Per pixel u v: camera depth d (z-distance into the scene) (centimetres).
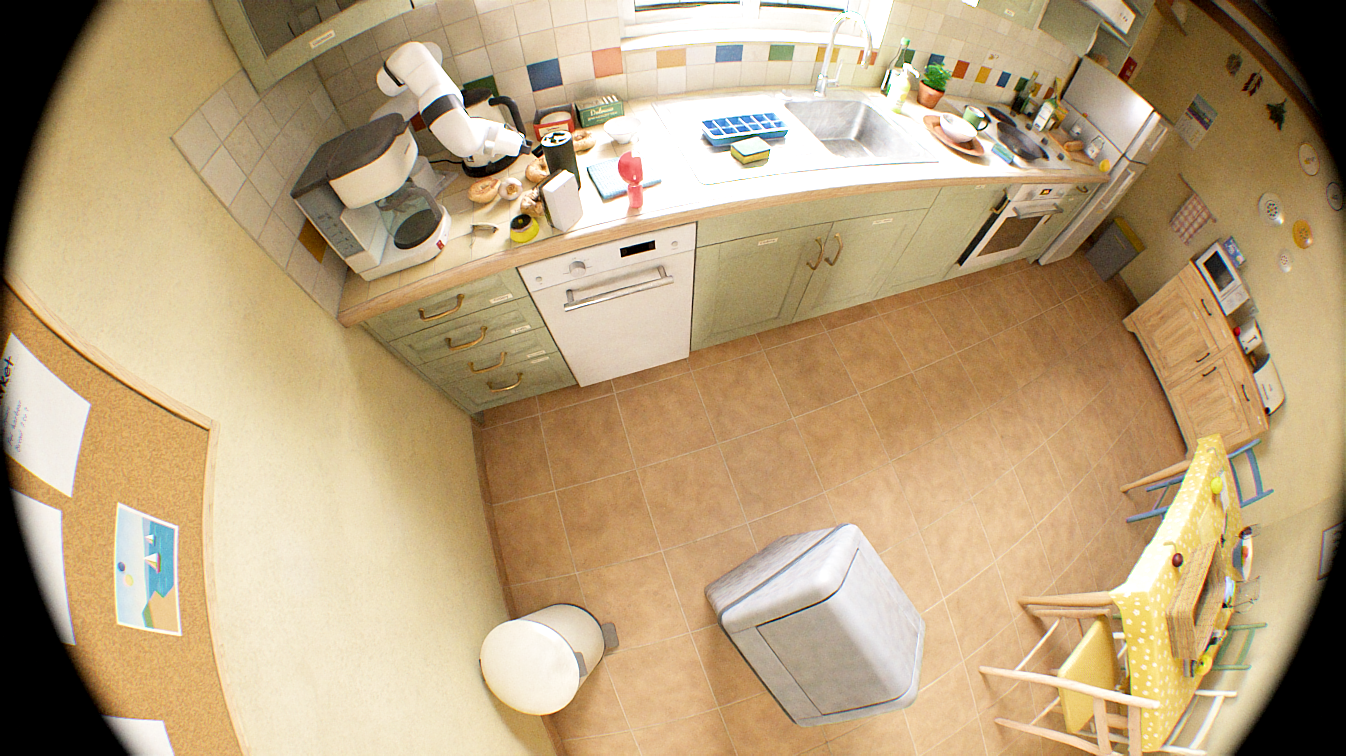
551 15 80.6
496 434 154.3
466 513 117.5
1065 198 140.3
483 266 80.7
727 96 115.4
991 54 114.9
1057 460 144.3
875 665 49.3
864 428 156.6
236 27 25.5
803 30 113.1
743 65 112.1
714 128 102.9
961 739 86.5
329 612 43.5
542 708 73.0
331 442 63.0
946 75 110.0
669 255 103.4
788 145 101.8
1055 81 126.0
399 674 51.9
